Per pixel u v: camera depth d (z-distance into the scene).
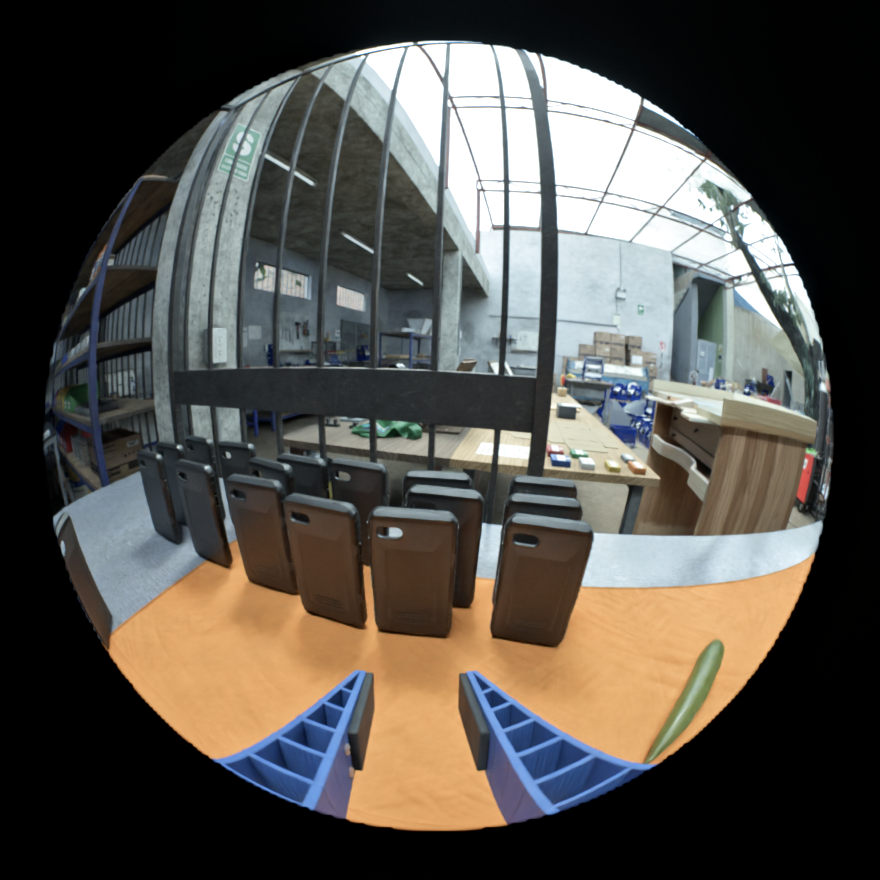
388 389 0.638
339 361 6.840
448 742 0.190
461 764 0.167
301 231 4.209
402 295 9.469
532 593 0.285
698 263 7.043
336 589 0.307
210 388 0.760
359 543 0.293
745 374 8.213
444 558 0.284
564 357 8.358
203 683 0.196
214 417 0.787
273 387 0.705
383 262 6.333
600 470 1.008
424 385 0.620
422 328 5.530
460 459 1.084
